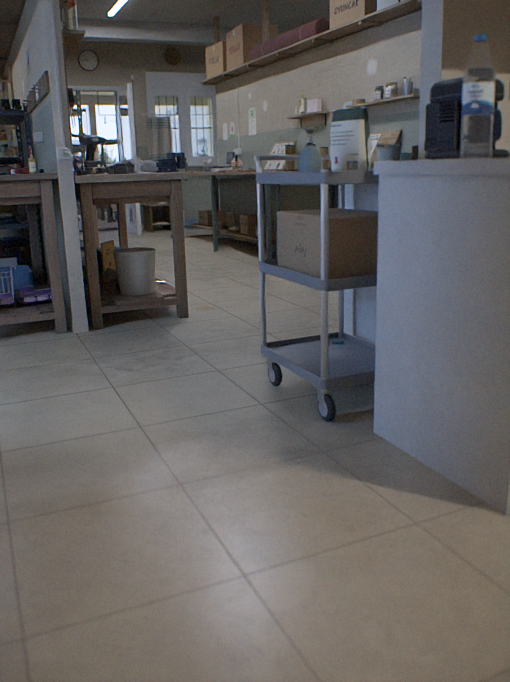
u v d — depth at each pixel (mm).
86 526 1626
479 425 1672
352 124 2227
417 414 1919
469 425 1709
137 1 7027
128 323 3805
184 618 1279
